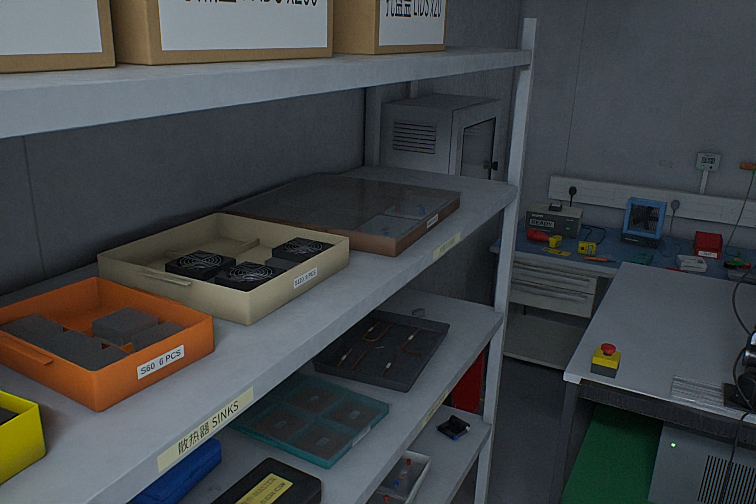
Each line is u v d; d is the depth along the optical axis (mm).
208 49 771
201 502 1161
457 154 2044
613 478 2372
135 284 1023
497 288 1962
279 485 1138
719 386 1759
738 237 3166
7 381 779
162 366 788
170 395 762
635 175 3299
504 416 3130
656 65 3112
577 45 3246
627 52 3153
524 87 1754
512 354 3274
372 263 1205
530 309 3772
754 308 2323
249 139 1520
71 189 1108
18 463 620
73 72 592
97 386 712
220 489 1195
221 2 774
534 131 3465
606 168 3353
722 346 2029
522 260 3066
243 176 1525
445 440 2022
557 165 3462
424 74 1106
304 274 1051
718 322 2199
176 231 1200
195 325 823
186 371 815
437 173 1963
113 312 896
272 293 977
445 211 1491
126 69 646
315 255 1096
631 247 3108
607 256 2971
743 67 2955
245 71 684
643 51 3120
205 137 1384
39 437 638
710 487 2147
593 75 3252
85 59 624
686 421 1689
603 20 3160
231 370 821
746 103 2990
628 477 2380
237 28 806
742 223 3091
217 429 754
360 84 911
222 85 655
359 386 1551
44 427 695
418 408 1470
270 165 1614
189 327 816
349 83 883
